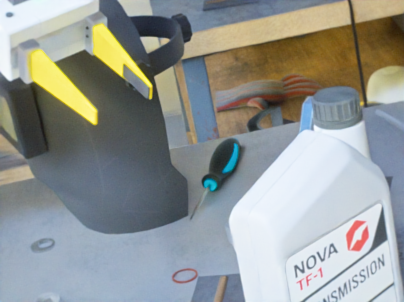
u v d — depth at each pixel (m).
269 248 0.928
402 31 2.830
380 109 1.558
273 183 0.948
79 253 1.362
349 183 0.960
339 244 0.970
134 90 1.289
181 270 1.280
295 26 1.983
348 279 0.986
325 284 0.969
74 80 1.272
